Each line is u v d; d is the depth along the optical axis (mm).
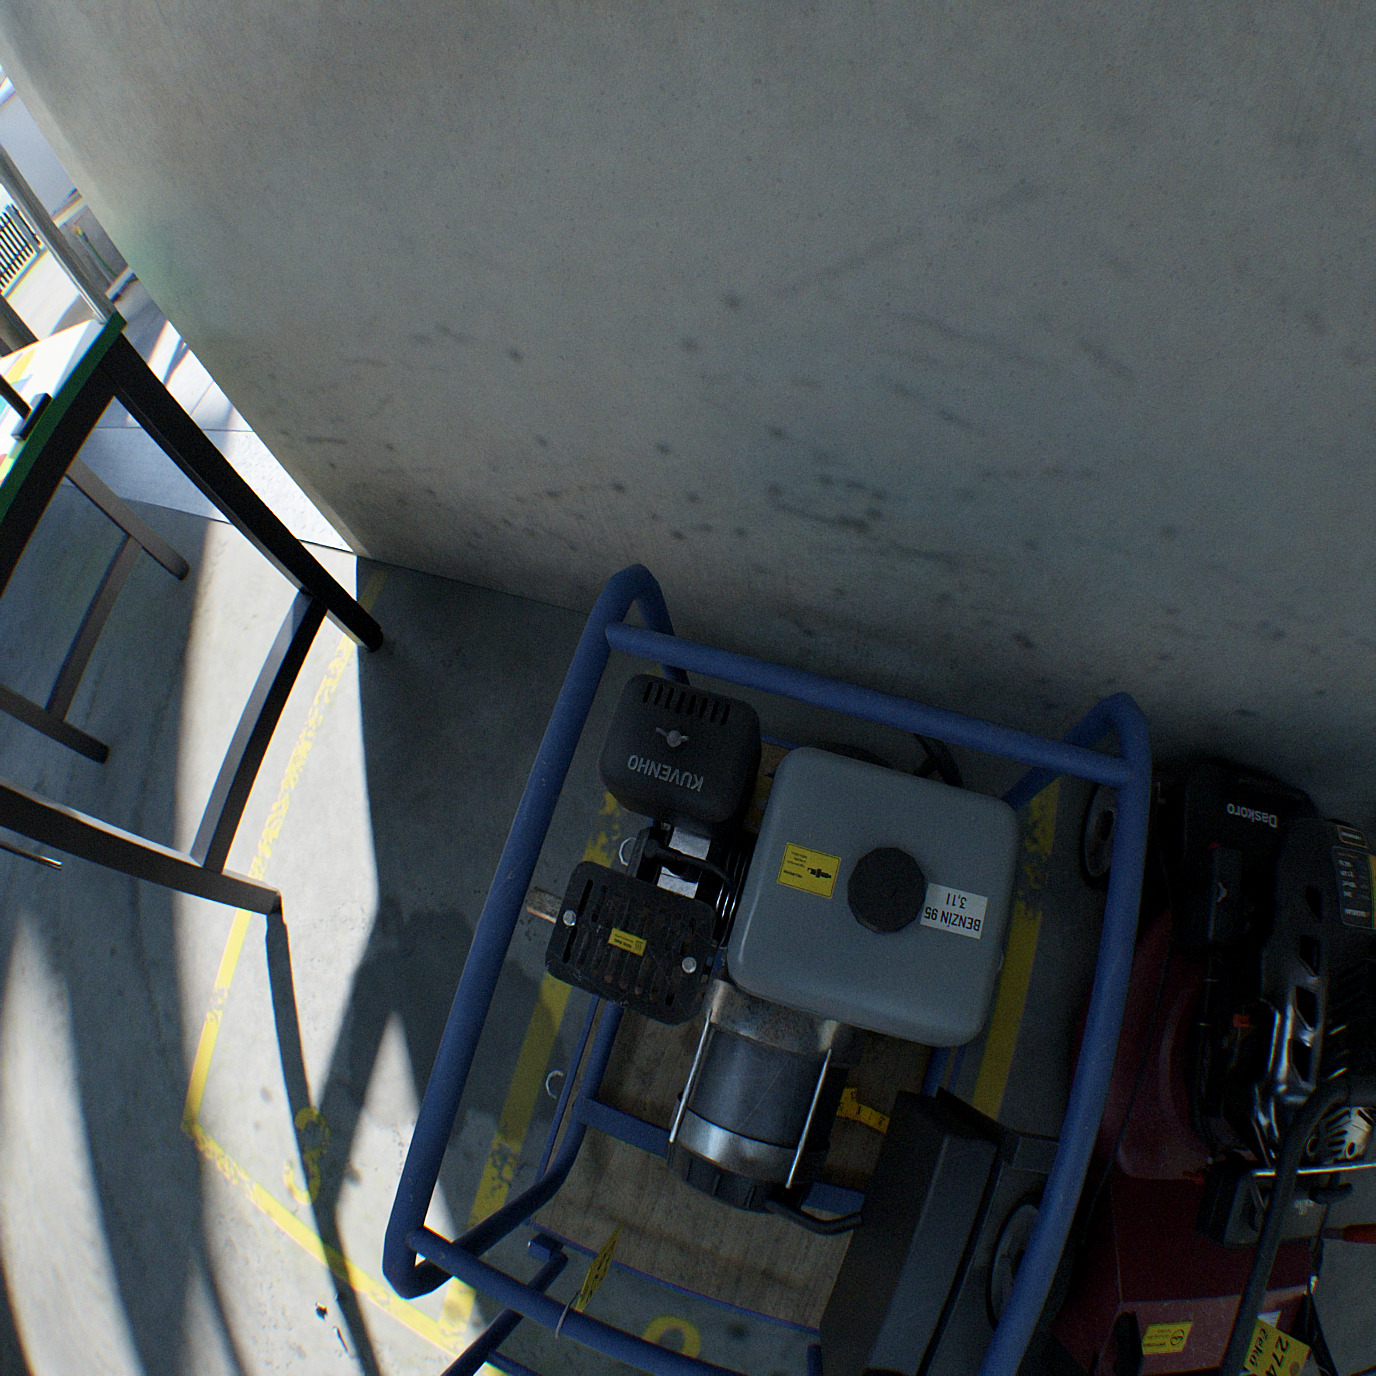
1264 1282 233
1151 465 469
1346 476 353
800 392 575
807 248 440
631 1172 696
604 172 428
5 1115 850
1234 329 327
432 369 704
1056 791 937
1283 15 141
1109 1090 634
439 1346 689
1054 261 364
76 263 431
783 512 742
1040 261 370
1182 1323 389
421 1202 328
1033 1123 746
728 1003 565
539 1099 863
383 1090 884
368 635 1181
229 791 888
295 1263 751
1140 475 485
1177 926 647
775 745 900
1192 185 264
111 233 558
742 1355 662
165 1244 747
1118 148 273
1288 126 192
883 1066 712
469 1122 855
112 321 510
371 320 649
